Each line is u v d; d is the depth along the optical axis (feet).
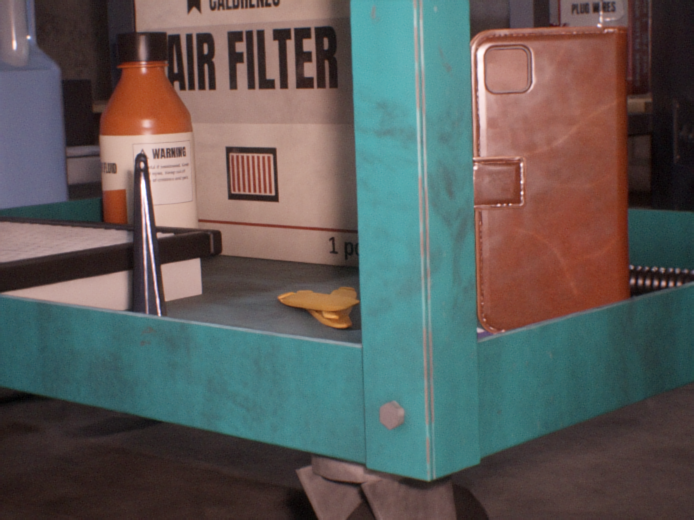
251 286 3.170
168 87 3.370
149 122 3.309
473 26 9.750
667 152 7.138
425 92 1.678
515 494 3.067
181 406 2.027
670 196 7.101
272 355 1.893
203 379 1.989
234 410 1.955
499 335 1.827
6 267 2.665
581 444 3.434
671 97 7.001
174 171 3.343
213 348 1.968
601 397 2.002
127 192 3.331
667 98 7.095
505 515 2.932
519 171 2.484
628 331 2.040
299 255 3.502
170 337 2.024
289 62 3.444
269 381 1.903
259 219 3.576
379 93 1.706
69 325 2.175
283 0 3.433
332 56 3.354
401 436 1.748
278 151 3.503
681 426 3.563
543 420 1.906
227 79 3.589
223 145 3.627
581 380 1.964
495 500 3.031
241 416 1.947
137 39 3.328
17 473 3.359
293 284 3.177
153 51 3.340
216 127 3.635
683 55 6.706
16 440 3.655
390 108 1.697
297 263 3.496
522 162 2.483
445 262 1.724
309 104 3.419
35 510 3.101
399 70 1.682
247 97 3.550
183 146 3.358
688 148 6.728
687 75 6.636
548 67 2.470
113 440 3.622
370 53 1.708
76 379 2.180
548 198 2.499
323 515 1.993
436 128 1.696
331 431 1.839
